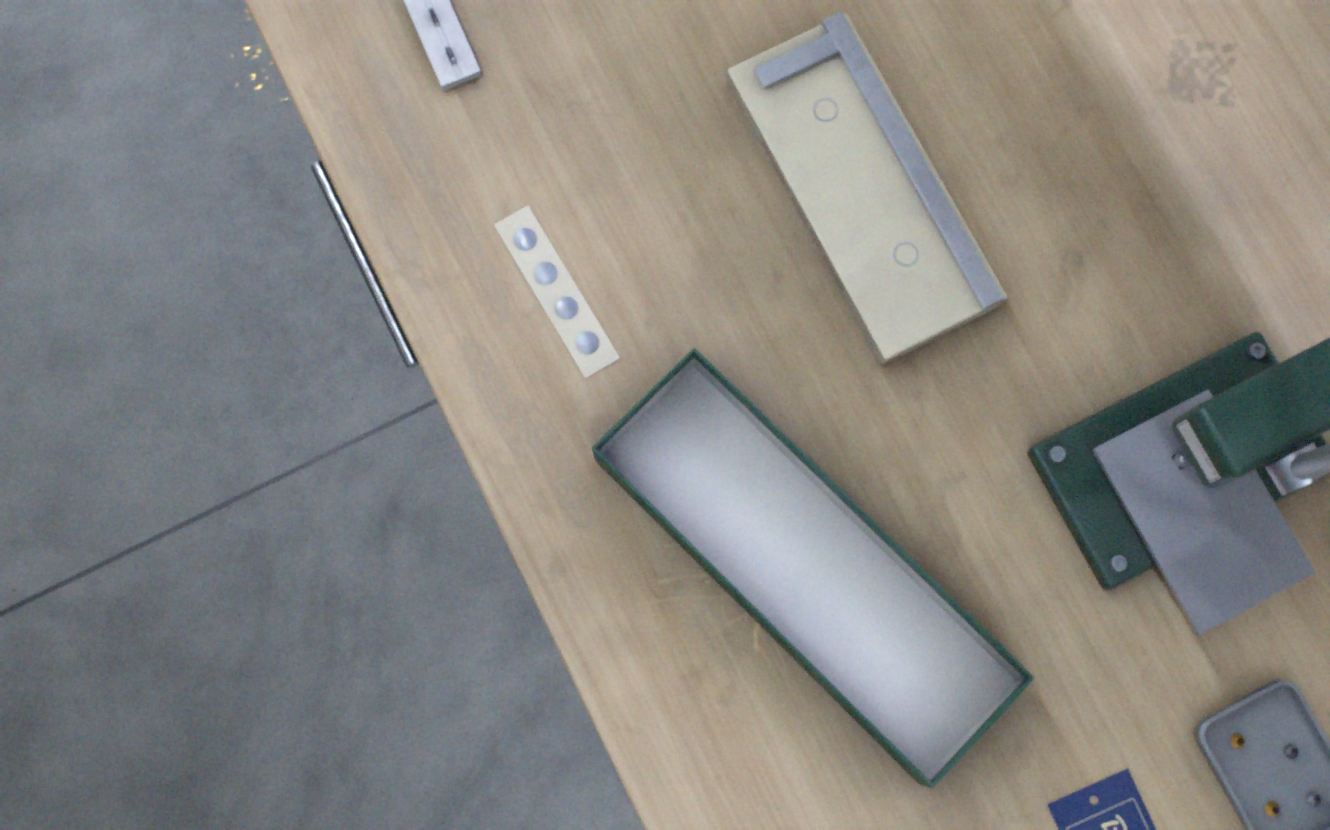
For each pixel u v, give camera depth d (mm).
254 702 1822
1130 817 932
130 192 1951
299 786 1803
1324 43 1038
